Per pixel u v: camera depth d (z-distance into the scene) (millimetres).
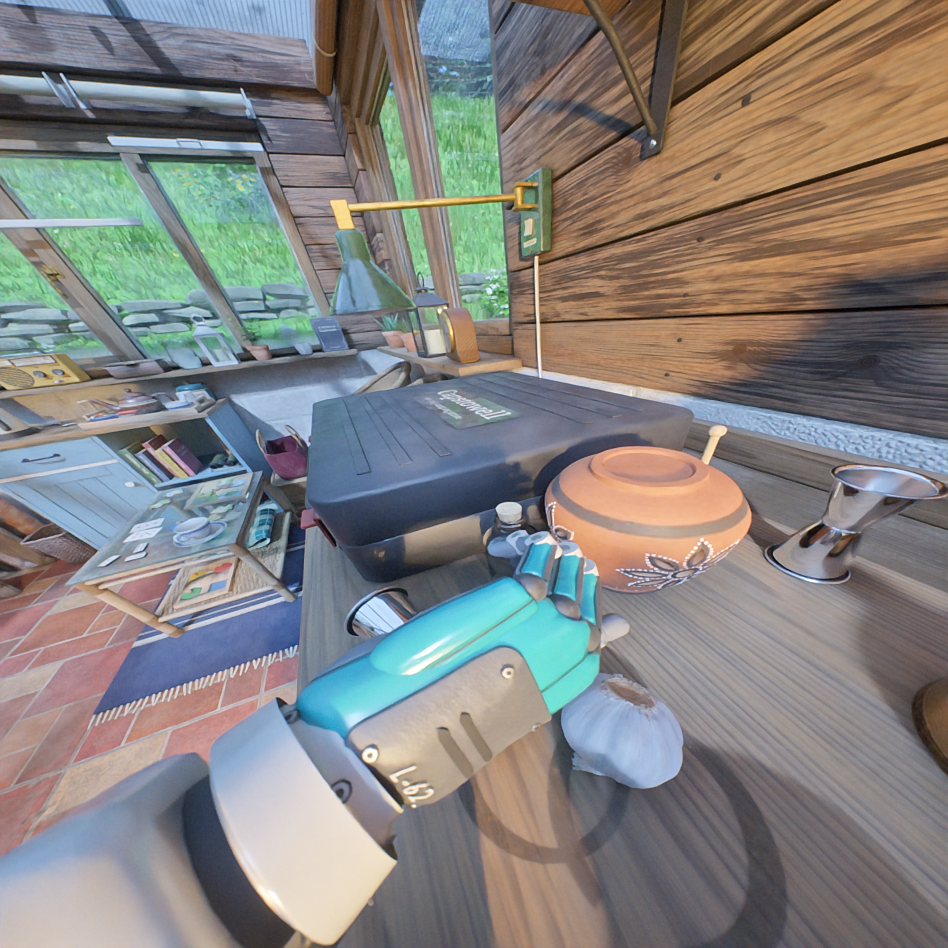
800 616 203
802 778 136
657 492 162
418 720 63
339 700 64
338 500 197
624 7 322
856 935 103
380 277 509
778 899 110
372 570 246
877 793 130
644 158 354
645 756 119
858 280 259
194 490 1417
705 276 354
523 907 114
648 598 225
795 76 246
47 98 1048
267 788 51
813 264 278
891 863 115
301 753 55
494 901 115
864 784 133
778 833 123
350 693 65
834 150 243
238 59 1116
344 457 254
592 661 86
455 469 217
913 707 154
